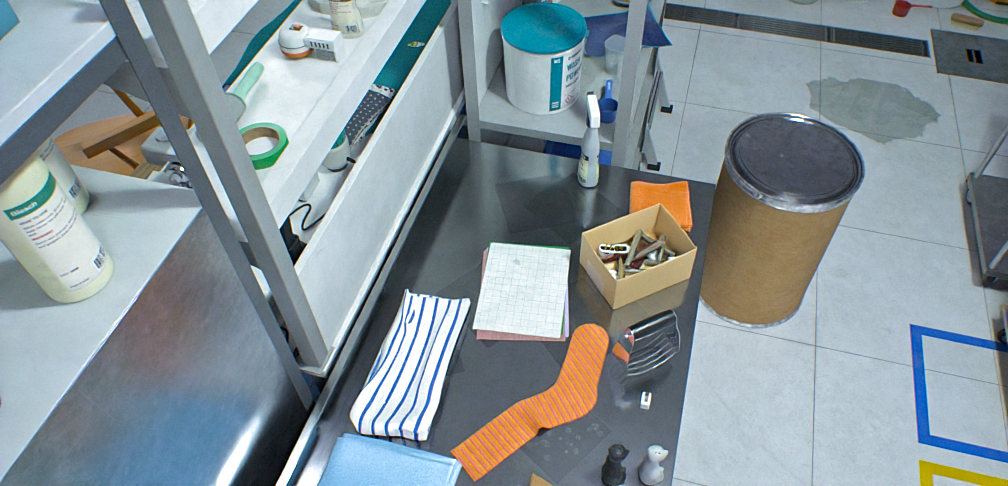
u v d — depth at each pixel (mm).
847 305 2699
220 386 1163
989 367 2525
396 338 1590
